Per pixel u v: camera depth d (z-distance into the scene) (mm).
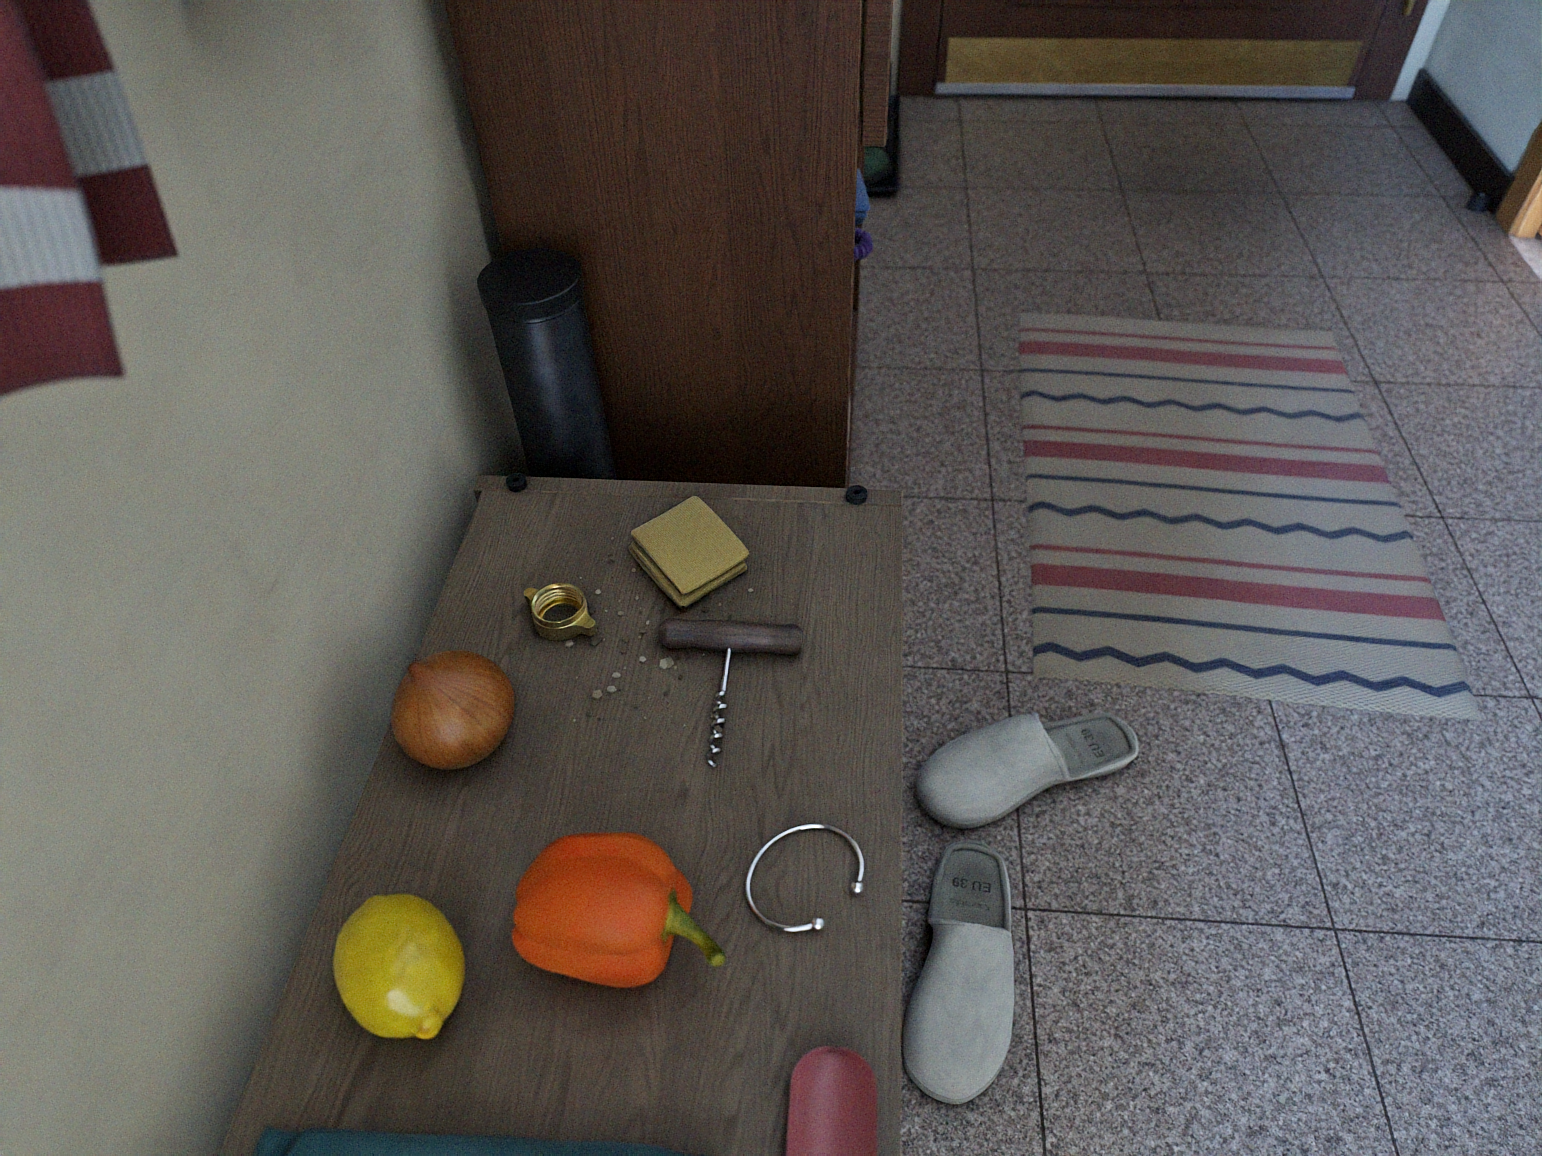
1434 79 2235
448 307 788
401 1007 497
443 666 612
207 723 513
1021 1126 943
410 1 698
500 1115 507
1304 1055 976
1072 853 1123
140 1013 472
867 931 564
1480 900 1072
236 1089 551
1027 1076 972
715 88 746
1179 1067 972
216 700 520
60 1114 424
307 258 586
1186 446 1556
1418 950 1039
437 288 766
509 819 618
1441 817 1137
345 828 661
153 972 480
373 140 656
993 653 1310
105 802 444
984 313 1816
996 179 2142
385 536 700
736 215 817
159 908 482
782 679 681
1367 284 1843
